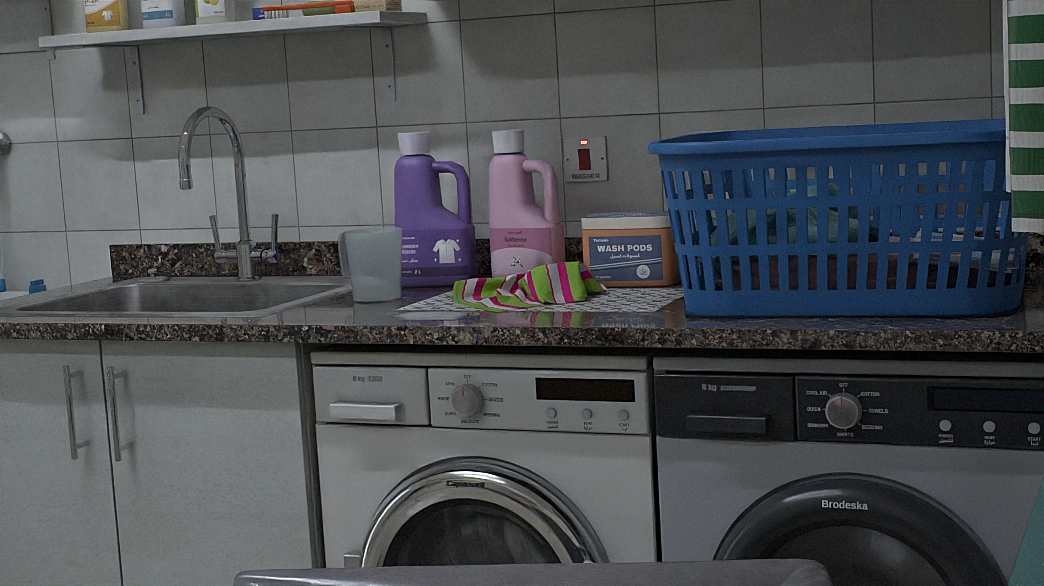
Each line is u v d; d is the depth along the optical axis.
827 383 2.304
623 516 2.464
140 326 2.695
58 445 2.851
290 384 2.643
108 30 3.253
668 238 2.771
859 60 2.798
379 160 3.195
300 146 3.261
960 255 2.247
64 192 3.510
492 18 3.056
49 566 2.899
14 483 2.903
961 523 2.270
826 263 2.311
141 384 2.761
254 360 2.663
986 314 2.256
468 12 3.074
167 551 2.791
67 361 2.816
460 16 3.081
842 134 2.623
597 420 2.453
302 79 3.237
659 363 2.403
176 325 2.666
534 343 2.415
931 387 2.246
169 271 3.408
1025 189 1.641
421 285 2.955
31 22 3.478
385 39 3.143
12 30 3.501
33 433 2.869
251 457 2.694
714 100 2.909
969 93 2.734
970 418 2.232
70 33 3.442
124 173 3.440
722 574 1.751
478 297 2.765
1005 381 2.207
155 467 2.775
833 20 2.805
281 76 3.255
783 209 2.312
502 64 3.062
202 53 3.320
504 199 2.899
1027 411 2.200
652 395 2.439
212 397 2.707
